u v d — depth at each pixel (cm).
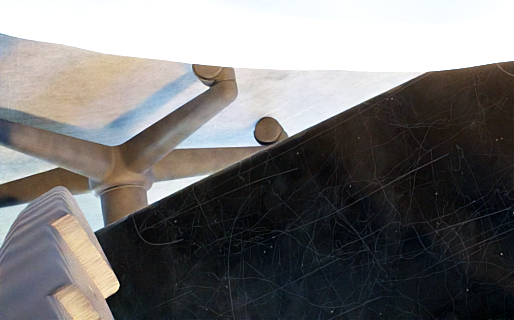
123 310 99.4
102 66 158.2
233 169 91.1
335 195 84.0
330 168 84.4
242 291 89.8
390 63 11.6
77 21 9.0
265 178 88.7
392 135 80.8
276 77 177.7
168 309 95.5
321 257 84.5
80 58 153.7
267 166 88.7
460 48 11.4
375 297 81.0
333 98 193.0
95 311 9.3
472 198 76.1
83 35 9.3
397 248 80.0
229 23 9.7
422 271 78.5
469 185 76.4
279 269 87.3
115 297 100.3
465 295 76.1
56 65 154.0
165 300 95.8
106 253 101.4
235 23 9.7
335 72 181.0
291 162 87.0
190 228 94.1
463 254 76.4
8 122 154.4
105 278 10.4
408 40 11.0
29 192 179.3
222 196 91.8
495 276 74.6
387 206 80.8
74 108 171.3
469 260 76.0
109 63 157.8
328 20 9.9
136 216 98.9
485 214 75.4
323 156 84.9
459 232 76.7
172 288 95.2
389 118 81.1
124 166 174.4
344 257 83.1
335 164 84.1
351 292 82.5
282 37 10.3
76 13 8.8
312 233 85.3
